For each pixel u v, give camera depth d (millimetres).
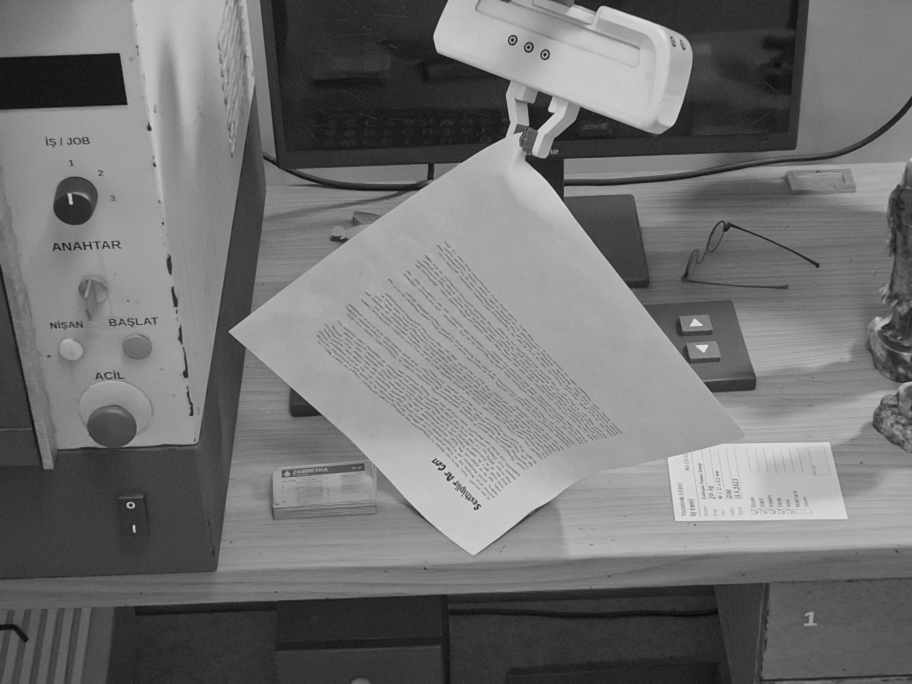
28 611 2185
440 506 1585
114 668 2148
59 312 1362
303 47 1804
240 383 1720
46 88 1253
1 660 2120
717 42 1809
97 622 2166
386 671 1841
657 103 1301
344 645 1828
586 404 1506
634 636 2328
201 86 1530
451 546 1556
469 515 1578
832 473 1618
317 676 1843
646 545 1550
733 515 1576
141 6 1249
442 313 1490
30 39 1233
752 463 1632
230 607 2528
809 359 1759
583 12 1325
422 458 1594
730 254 1915
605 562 1545
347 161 1882
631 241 1916
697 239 1941
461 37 1381
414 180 2062
